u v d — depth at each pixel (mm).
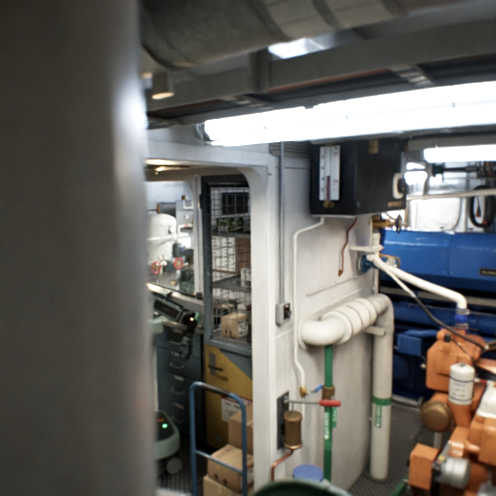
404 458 3092
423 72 687
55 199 117
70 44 116
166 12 414
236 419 2532
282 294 1952
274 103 986
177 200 5532
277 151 1853
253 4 368
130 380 140
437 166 3606
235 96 829
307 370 2224
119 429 137
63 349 122
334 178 1964
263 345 1919
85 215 123
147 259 153
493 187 5510
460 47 577
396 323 4053
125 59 133
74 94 118
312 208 2082
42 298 118
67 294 121
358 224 2641
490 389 1950
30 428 120
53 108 115
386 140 2212
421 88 767
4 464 120
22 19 109
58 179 117
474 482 1874
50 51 113
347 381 2643
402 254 3507
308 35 394
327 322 2129
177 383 3335
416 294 3685
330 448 2213
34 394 120
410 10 336
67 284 121
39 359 119
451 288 3712
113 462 135
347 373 2636
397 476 2891
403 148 2431
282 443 2048
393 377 4060
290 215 2003
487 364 2240
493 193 2638
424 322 3789
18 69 110
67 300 121
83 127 121
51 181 116
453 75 736
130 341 139
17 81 110
